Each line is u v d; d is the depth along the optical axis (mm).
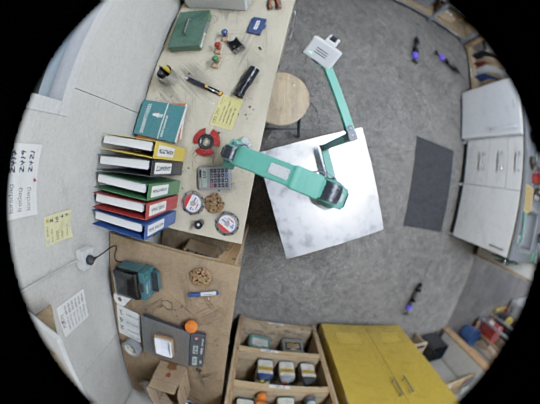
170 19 887
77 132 585
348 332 1803
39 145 405
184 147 1019
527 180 943
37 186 436
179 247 1588
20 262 363
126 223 756
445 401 843
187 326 922
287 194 1258
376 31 1625
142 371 1036
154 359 1019
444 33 1605
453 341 1809
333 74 700
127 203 746
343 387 1135
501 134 1187
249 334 1874
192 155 1026
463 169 1810
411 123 1759
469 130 1613
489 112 1304
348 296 1956
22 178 361
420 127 1765
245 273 1895
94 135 691
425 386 1051
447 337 1936
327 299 1952
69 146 561
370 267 1924
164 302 964
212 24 928
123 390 952
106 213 741
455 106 1736
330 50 553
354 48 1654
